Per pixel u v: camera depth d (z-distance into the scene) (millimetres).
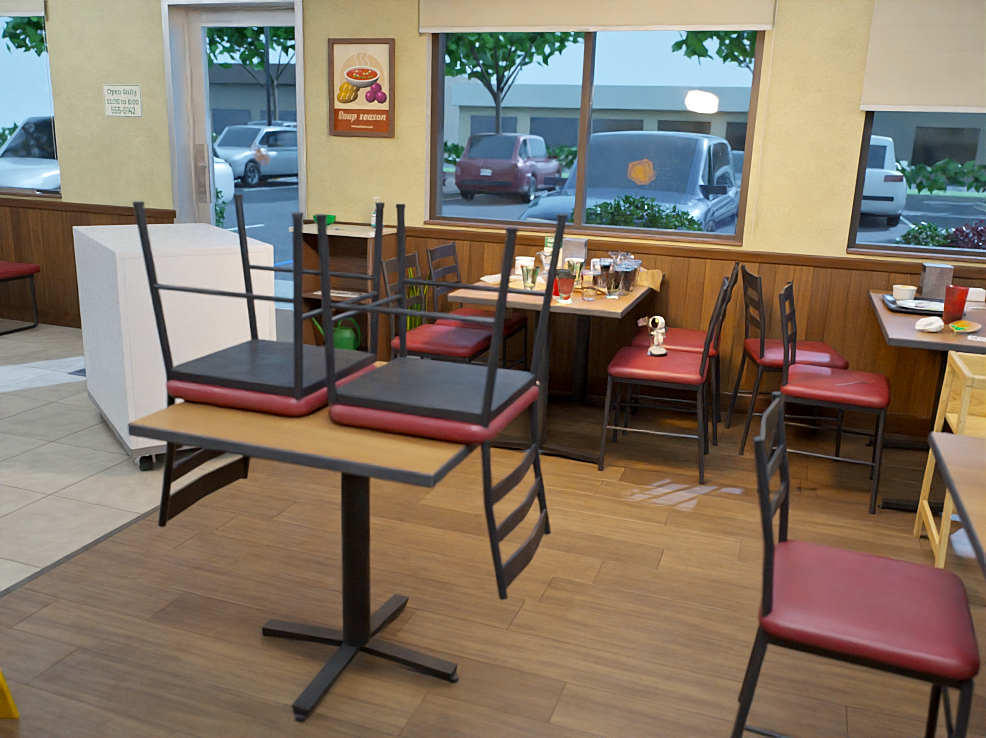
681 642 2500
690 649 2467
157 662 2323
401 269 2268
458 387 2057
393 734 2076
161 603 2611
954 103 3979
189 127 5572
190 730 2065
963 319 3545
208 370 2128
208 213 5710
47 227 5987
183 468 2281
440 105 4950
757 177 4367
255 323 2455
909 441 4164
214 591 2689
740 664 2404
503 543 3076
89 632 2450
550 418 4479
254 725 2090
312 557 2926
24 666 2286
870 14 4035
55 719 2087
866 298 4325
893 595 1831
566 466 3825
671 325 4684
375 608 2624
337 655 2295
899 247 4286
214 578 2767
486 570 2879
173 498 2286
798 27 4148
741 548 3100
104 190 5755
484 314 4613
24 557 2860
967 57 3920
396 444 1885
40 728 2054
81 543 2968
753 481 3727
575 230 4758
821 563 1964
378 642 2357
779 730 2137
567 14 4464
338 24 4929
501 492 1978
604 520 3291
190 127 5568
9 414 4254
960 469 1852
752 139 4398
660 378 3609
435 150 4983
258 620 2539
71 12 5516
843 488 3684
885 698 2276
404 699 2205
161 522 2255
